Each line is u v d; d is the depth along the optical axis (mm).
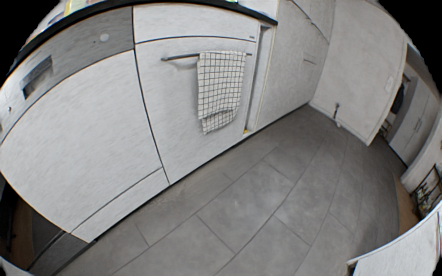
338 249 604
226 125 753
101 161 369
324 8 441
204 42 352
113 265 516
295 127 1366
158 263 568
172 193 814
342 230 679
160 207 753
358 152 1252
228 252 629
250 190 854
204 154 775
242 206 787
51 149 204
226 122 680
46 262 240
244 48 468
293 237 675
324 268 547
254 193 842
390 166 1210
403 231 547
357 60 860
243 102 725
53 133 192
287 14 404
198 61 373
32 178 165
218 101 539
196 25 285
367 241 599
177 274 546
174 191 823
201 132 651
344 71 1136
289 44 617
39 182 193
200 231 688
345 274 496
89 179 360
